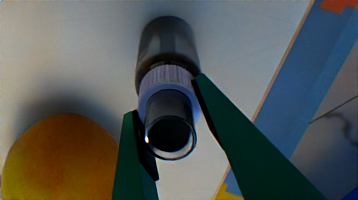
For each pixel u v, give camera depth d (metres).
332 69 0.736
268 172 0.130
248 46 0.251
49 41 0.273
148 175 0.169
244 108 0.265
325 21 0.708
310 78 0.744
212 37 0.253
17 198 0.244
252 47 0.251
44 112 0.292
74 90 0.282
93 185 0.244
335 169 0.800
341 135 0.775
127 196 0.157
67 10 0.264
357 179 0.799
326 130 0.777
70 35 0.269
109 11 0.259
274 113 0.778
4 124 0.301
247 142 0.143
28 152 0.248
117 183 0.165
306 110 0.767
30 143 0.252
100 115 0.285
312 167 0.807
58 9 0.265
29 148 0.250
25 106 0.293
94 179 0.245
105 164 0.251
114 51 0.267
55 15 0.266
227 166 0.281
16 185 0.243
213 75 0.261
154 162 0.176
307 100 0.759
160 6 0.253
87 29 0.266
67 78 0.280
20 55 0.280
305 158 0.803
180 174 0.289
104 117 0.285
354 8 0.693
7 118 0.299
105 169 0.250
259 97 0.261
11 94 0.291
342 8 0.696
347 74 0.736
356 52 0.721
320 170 0.806
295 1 0.238
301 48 0.730
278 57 0.250
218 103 0.165
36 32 0.272
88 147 0.250
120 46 0.266
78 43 0.270
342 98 0.752
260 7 0.243
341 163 0.794
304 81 0.748
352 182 0.803
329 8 0.700
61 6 0.264
